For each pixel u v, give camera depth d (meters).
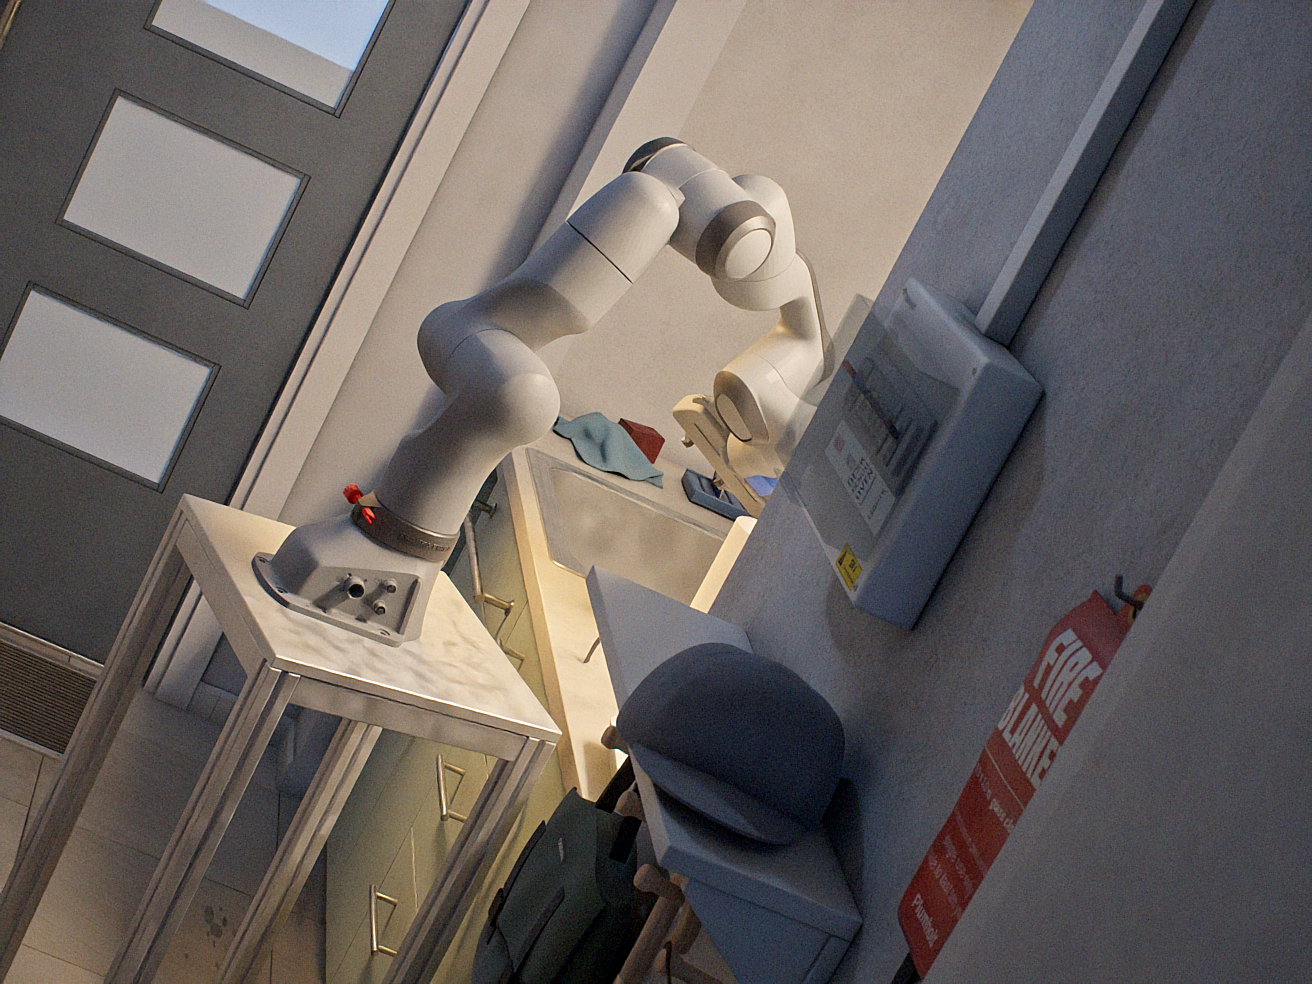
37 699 4.558
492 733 2.943
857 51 4.407
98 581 4.782
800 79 4.411
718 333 4.541
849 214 4.499
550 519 3.860
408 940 3.061
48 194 4.536
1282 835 1.173
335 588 2.953
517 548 3.873
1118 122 2.103
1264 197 1.798
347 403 4.707
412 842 3.700
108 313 4.620
